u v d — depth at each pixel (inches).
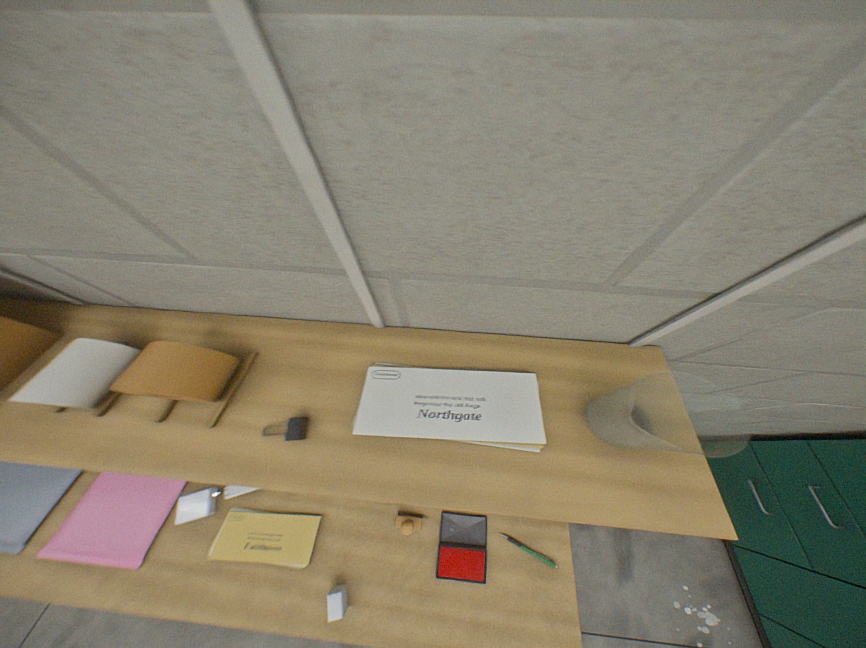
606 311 13.60
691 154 6.47
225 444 13.28
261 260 12.11
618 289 11.84
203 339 16.83
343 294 14.36
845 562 35.68
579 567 49.83
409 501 11.92
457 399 14.16
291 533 26.18
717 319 13.36
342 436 13.50
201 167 8.00
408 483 12.32
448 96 5.83
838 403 25.10
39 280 16.11
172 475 12.50
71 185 9.11
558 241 9.47
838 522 36.73
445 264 11.22
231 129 6.90
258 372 15.53
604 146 6.48
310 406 14.38
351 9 4.82
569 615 23.28
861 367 17.15
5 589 24.20
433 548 25.87
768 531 44.08
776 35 4.61
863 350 15.00
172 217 10.06
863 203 7.22
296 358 16.06
